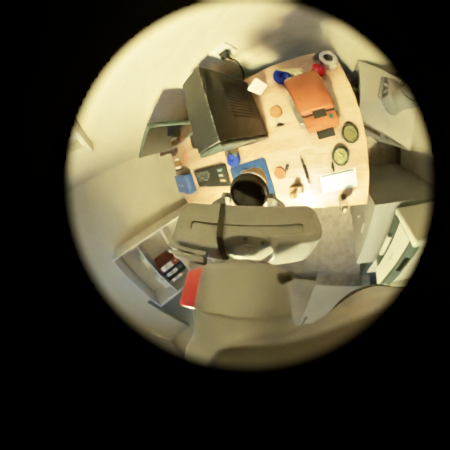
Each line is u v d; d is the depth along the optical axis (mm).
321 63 229
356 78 330
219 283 64
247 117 398
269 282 67
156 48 106
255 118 441
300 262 1664
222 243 118
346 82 228
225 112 312
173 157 1080
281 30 157
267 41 224
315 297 1088
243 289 59
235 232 122
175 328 667
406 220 157
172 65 221
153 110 446
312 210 162
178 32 91
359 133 290
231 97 341
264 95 439
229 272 72
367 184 328
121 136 424
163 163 1308
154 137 405
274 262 133
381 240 326
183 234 126
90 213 391
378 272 251
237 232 121
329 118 287
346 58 228
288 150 489
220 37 172
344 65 298
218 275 71
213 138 295
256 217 158
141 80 192
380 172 539
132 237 816
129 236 800
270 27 146
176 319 805
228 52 249
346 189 396
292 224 146
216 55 260
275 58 347
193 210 165
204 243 120
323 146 400
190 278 88
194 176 949
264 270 75
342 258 1193
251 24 131
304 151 453
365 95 280
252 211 167
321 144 402
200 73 237
